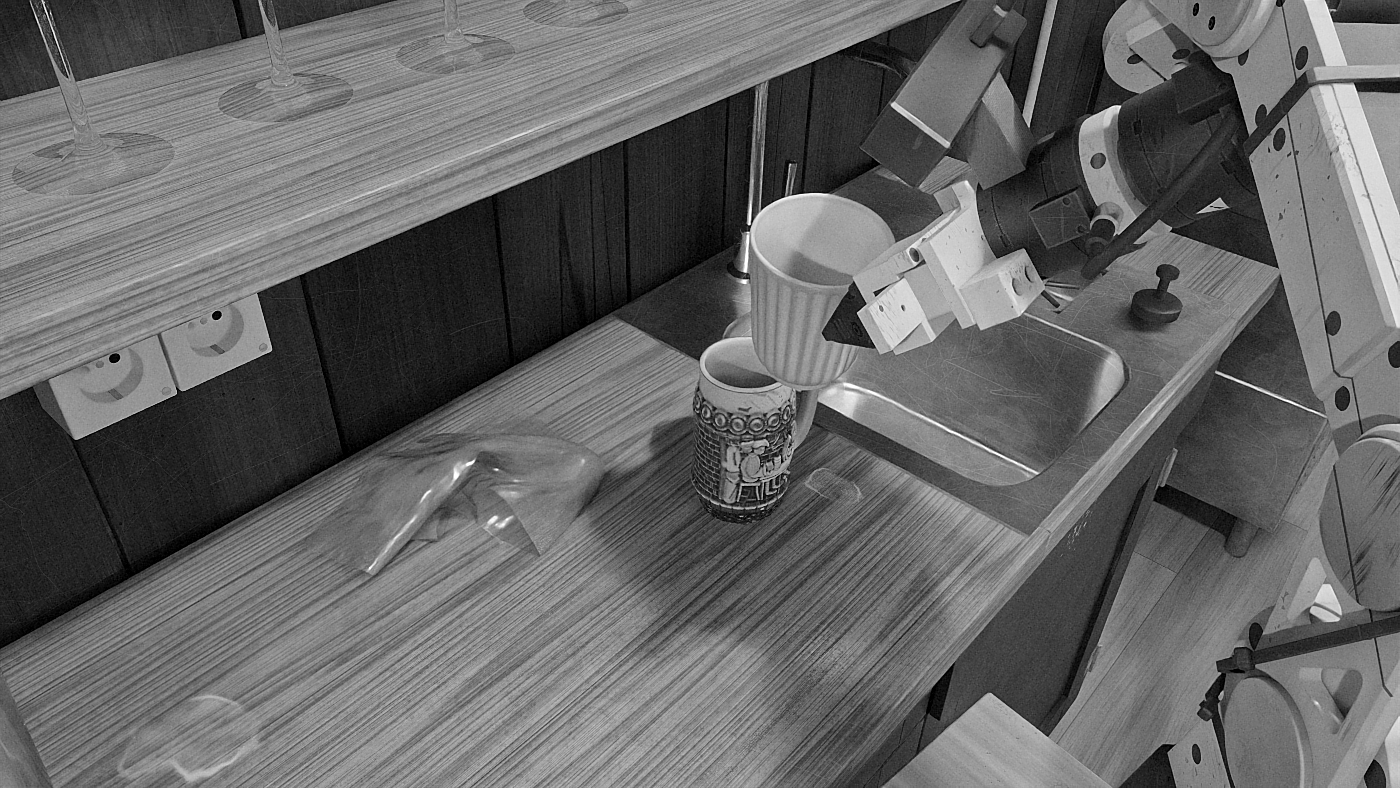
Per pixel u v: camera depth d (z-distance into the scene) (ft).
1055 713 5.118
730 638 2.407
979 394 3.800
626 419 3.039
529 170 1.871
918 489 2.827
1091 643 5.037
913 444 3.892
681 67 2.102
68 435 2.373
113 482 2.463
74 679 2.276
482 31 2.247
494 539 2.642
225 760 2.128
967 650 2.940
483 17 2.321
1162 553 6.790
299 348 2.702
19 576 2.383
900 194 4.215
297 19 2.330
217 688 2.266
